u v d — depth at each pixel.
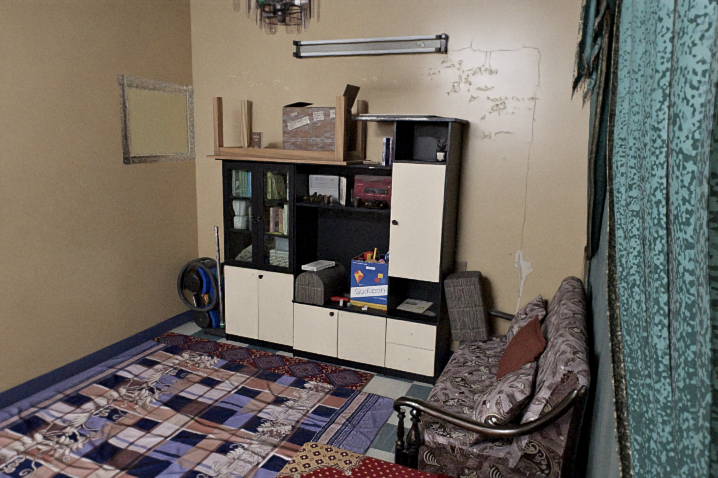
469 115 3.895
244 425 3.281
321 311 4.122
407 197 3.692
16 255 3.405
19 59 3.299
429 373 3.858
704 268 0.403
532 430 2.298
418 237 3.711
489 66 3.783
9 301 3.392
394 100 4.094
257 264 4.332
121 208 4.163
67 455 2.939
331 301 4.200
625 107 1.131
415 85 4.011
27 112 3.379
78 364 3.919
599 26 2.089
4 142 3.262
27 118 3.383
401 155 3.833
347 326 4.055
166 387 3.739
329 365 4.170
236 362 4.179
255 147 4.231
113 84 3.975
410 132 3.986
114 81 3.981
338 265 4.434
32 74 3.385
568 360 2.267
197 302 4.873
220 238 4.965
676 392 0.532
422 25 3.915
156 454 2.967
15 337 3.455
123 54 4.035
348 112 4.037
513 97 3.753
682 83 0.510
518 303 3.992
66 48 3.588
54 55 3.512
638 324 0.832
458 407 2.847
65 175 3.675
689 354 0.514
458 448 2.512
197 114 4.825
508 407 2.381
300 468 2.214
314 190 4.268
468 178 3.977
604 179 2.919
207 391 3.700
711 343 0.406
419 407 2.485
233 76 4.607
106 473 2.793
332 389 3.771
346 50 4.133
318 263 4.271
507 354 2.938
